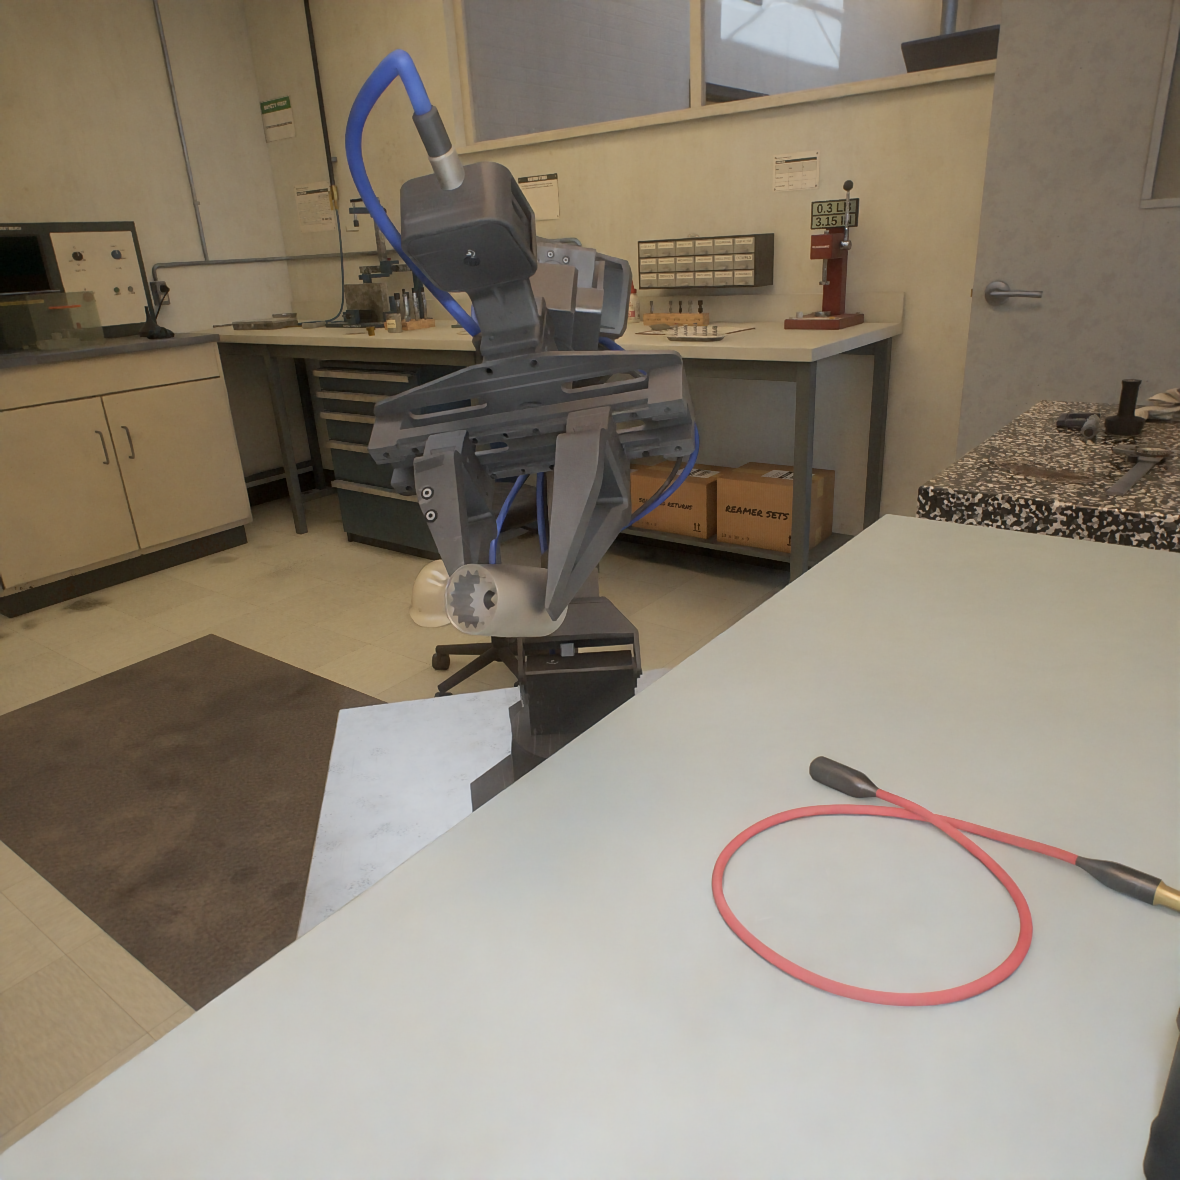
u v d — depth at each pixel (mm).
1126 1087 298
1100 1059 308
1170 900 367
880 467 2877
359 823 765
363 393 3496
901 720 527
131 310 3798
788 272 2914
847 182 2569
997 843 418
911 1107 295
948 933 367
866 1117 293
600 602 733
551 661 724
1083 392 2284
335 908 667
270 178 4339
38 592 3321
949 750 494
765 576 3241
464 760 851
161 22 3794
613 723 542
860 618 668
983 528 849
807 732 520
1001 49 2145
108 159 3747
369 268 3945
